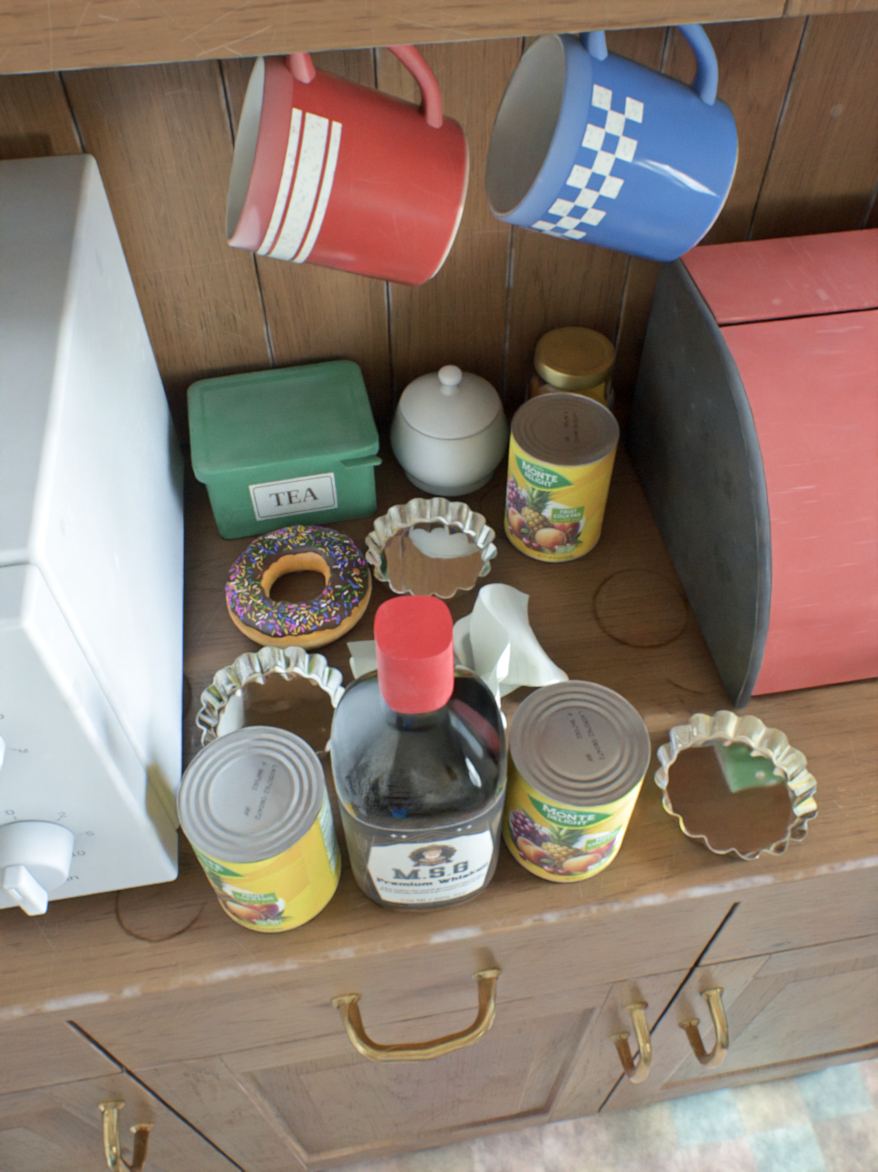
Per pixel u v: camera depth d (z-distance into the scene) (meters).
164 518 0.643
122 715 0.465
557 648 0.665
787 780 0.598
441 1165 1.209
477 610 0.604
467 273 0.715
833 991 0.867
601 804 0.480
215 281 0.685
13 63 0.284
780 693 0.641
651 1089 1.100
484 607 0.597
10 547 0.369
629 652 0.663
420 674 0.398
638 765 0.495
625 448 0.789
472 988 0.657
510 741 0.504
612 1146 1.222
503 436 0.729
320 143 0.390
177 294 0.688
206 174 0.624
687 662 0.657
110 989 0.521
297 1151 1.030
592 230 0.439
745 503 0.572
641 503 0.754
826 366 0.587
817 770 0.604
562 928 0.557
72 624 0.405
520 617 0.627
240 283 0.690
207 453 0.679
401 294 0.720
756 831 0.577
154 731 0.528
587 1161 1.211
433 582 0.701
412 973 0.608
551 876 0.554
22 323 0.461
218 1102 0.788
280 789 0.487
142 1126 0.796
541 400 0.679
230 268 0.679
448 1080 0.880
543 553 0.708
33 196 0.536
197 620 0.681
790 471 0.568
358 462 0.681
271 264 0.682
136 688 0.499
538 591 0.697
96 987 0.522
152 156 0.609
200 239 0.658
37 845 0.455
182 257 0.666
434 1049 0.600
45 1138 0.787
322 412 0.708
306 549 0.686
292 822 0.475
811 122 0.668
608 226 0.436
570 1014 0.788
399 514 0.731
